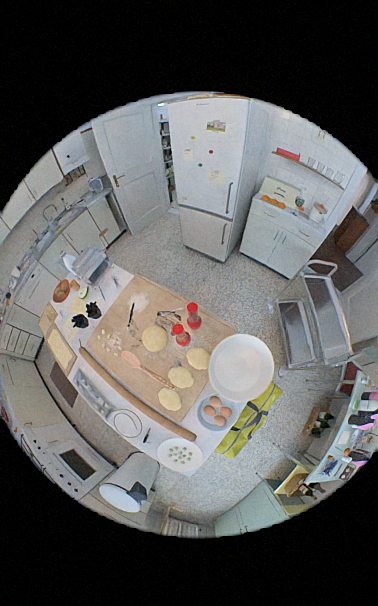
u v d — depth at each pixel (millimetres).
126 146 816
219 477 936
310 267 1832
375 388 469
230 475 941
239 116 278
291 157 606
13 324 816
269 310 1551
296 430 1092
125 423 508
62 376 1297
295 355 1207
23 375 848
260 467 955
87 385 552
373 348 619
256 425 860
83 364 598
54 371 1309
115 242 2038
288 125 336
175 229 2073
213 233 1392
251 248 1611
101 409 513
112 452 1012
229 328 642
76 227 1231
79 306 711
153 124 724
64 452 555
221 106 228
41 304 1219
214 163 706
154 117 616
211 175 815
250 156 645
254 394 472
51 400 1041
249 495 753
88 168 1024
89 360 568
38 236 992
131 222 1827
